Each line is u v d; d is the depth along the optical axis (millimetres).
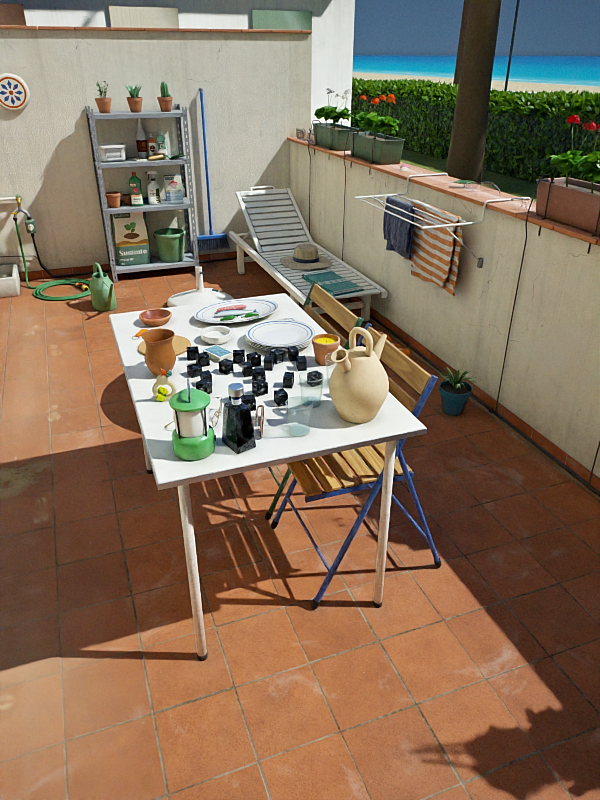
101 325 4344
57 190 4978
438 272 3345
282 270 4474
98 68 4699
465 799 1586
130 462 2890
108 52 4674
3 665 1930
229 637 2025
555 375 2821
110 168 5041
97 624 2069
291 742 1716
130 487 2723
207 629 2053
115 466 2861
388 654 1969
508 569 2295
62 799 1584
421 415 3273
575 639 2021
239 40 4947
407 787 1612
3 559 2334
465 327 3421
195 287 5055
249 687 1865
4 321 4404
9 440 3051
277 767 1656
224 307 2490
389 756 1683
